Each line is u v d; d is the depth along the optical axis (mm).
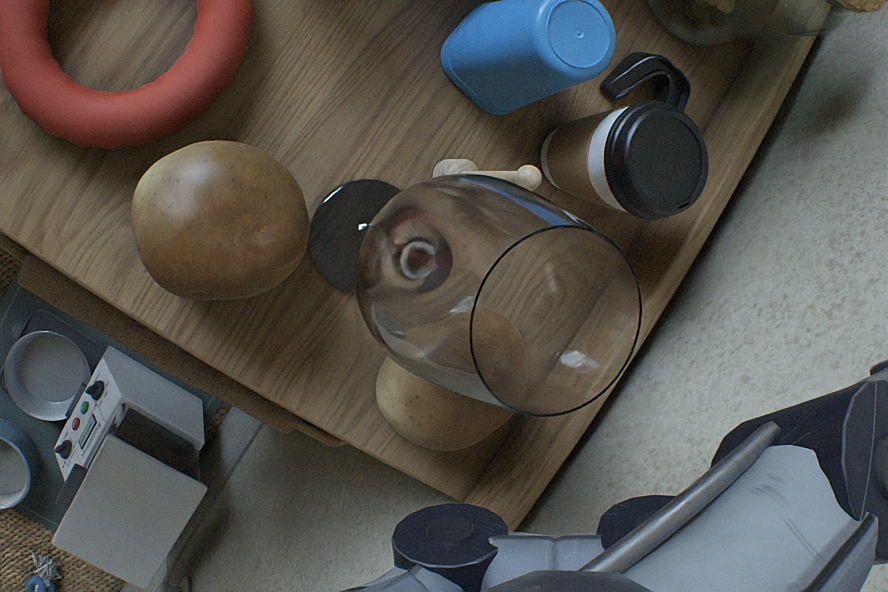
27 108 287
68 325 1032
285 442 913
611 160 332
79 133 299
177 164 295
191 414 1045
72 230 332
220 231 297
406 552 74
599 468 422
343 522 651
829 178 386
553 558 73
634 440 411
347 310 401
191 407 1076
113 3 313
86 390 946
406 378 359
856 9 309
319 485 746
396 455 432
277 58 354
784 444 53
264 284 319
